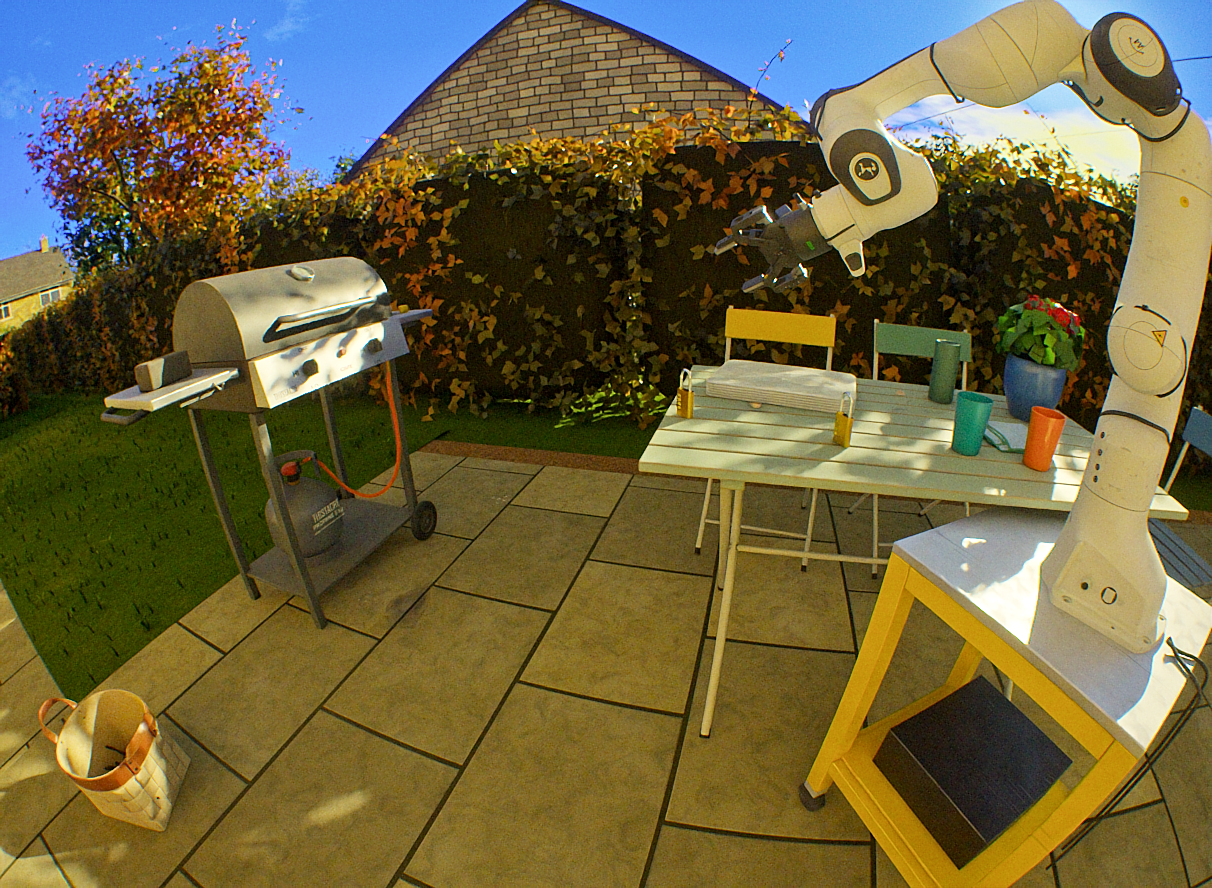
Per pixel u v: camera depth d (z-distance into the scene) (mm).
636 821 881
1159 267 284
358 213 3213
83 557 1614
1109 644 367
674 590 1625
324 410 1844
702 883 734
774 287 755
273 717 1065
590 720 1146
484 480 2429
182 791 775
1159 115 210
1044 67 302
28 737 680
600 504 2186
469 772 992
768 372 1189
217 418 3643
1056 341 816
